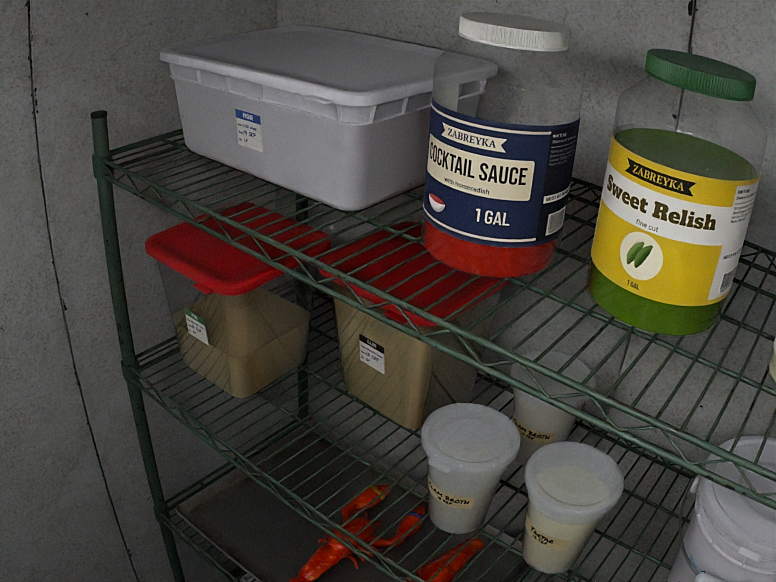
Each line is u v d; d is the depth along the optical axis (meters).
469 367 1.102
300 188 0.865
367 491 1.426
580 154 1.006
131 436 1.388
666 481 1.090
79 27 0.986
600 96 0.951
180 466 1.540
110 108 1.096
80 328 1.200
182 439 1.518
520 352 1.208
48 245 1.089
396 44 1.013
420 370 0.993
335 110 0.766
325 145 0.801
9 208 1.003
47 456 1.217
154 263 1.295
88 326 1.214
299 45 0.984
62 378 1.198
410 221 1.270
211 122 0.931
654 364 1.039
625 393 1.092
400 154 0.848
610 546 1.217
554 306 1.130
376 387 1.076
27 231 1.046
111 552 1.437
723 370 0.603
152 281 1.306
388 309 0.953
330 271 0.723
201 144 0.970
